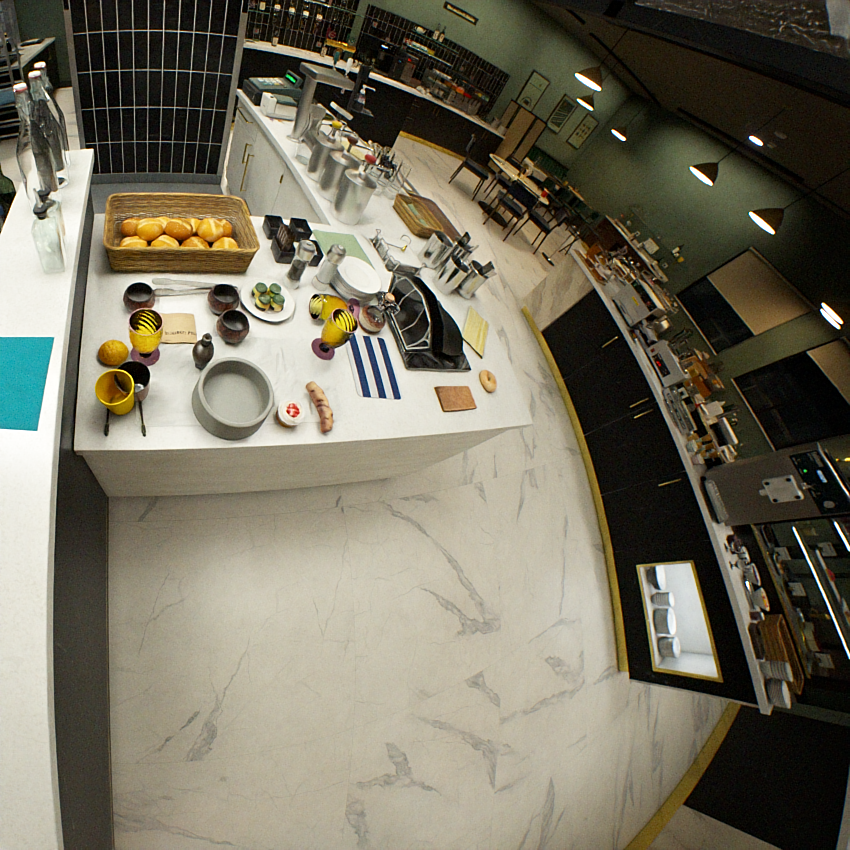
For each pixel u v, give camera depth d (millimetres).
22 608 410
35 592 420
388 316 914
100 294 955
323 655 1235
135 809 919
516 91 2533
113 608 1376
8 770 299
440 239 952
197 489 1374
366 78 1443
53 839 244
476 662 1069
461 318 946
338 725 1060
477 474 1561
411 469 1344
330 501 1557
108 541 1506
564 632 983
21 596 417
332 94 2655
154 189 2646
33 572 432
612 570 1024
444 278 954
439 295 990
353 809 802
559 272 1630
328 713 1097
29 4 2819
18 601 414
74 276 685
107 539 1506
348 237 1089
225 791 952
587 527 1267
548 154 3188
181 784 984
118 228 1076
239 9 1314
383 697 1092
